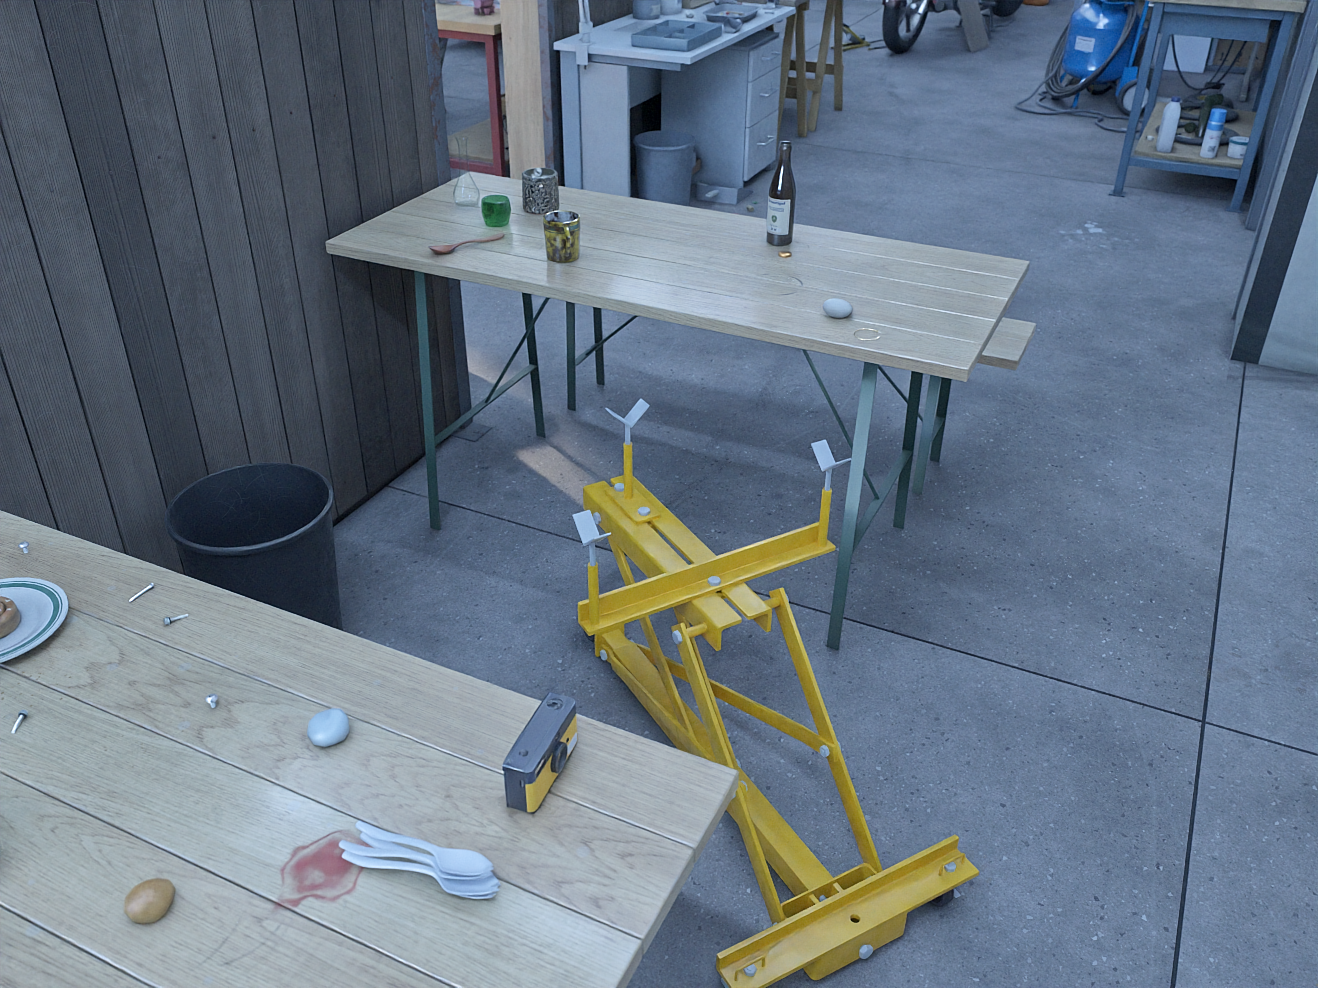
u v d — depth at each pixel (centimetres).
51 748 129.4
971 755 233.0
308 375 276.5
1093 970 191.6
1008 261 255.9
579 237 254.3
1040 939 196.6
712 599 198.8
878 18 899.1
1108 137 616.0
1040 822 218.3
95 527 229.4
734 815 213.3
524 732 122.7
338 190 270.4
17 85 192.6
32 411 210.2
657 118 568.3
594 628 190.9
